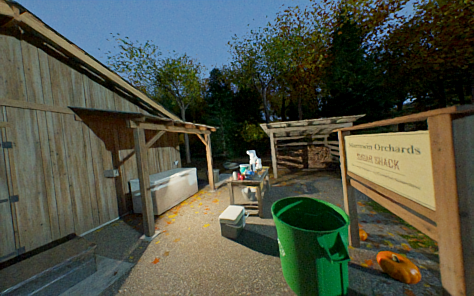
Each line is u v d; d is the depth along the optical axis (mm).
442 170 574
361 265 1321
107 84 2524
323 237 946
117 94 2666
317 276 985
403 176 810
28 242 1619
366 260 1374
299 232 1007
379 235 1702
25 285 1082
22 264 1241
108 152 2441
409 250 1458
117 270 1426
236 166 6907
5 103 1553
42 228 1719
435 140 589
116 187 2504
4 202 1506
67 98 2029
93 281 1321
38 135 1757
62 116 1966
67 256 1305
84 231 2065
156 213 2481
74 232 1969
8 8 1474
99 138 2339
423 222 733
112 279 1330
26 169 1653
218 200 3035
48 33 1721
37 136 1749
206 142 3561
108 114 1915
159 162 3394
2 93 1554
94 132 2284
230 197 2355
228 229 1816
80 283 1309
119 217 2510
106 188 2365
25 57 1721
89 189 2166
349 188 1533
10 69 1615
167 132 3740
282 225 1108
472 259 530
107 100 2501
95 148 2277
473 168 519
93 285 1282
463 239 534
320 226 1443
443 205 583
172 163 3784
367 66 7270
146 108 3218
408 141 755
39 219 1705
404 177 804
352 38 7753
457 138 527
